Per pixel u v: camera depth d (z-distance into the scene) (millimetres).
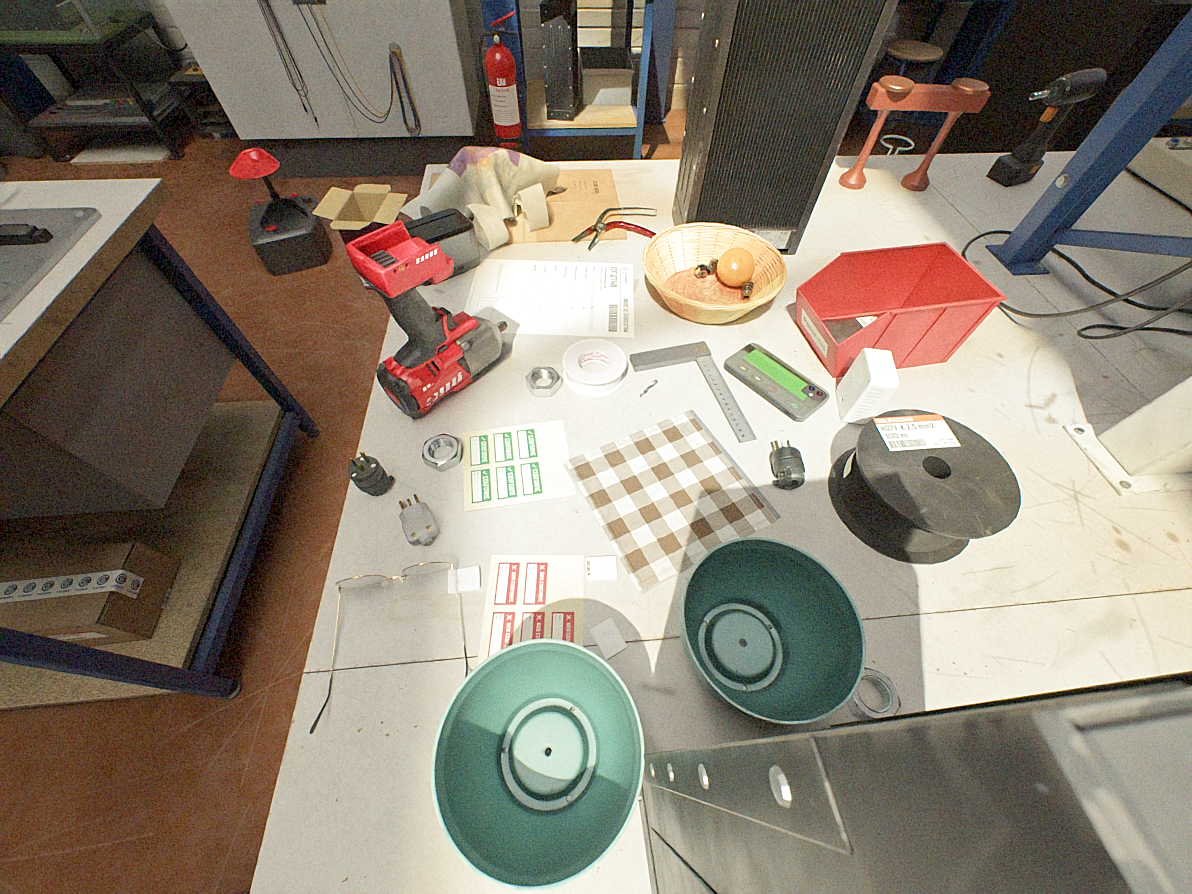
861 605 519
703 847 185
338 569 529
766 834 116
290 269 2200
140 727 1161
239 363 1875
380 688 461
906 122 3385
